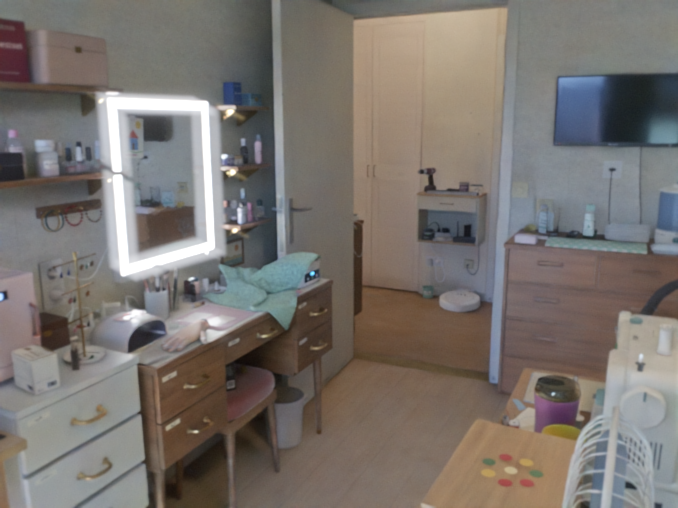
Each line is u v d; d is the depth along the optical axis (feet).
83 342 5.608
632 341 3.897
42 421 4.813
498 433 3.647
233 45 8.813
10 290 5.025
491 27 15.157
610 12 9.387
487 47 15.293
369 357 12.623
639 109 9.137
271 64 9.745
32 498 4.784
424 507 2.978
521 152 10.388
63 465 5.036
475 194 15.287
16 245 5.975
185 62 7.933
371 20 16.491
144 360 5.877
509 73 10.189
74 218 6.576
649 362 3.548
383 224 17.492
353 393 10.968
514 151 10.436
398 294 17.291
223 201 8.678
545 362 9.348
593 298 8.855
